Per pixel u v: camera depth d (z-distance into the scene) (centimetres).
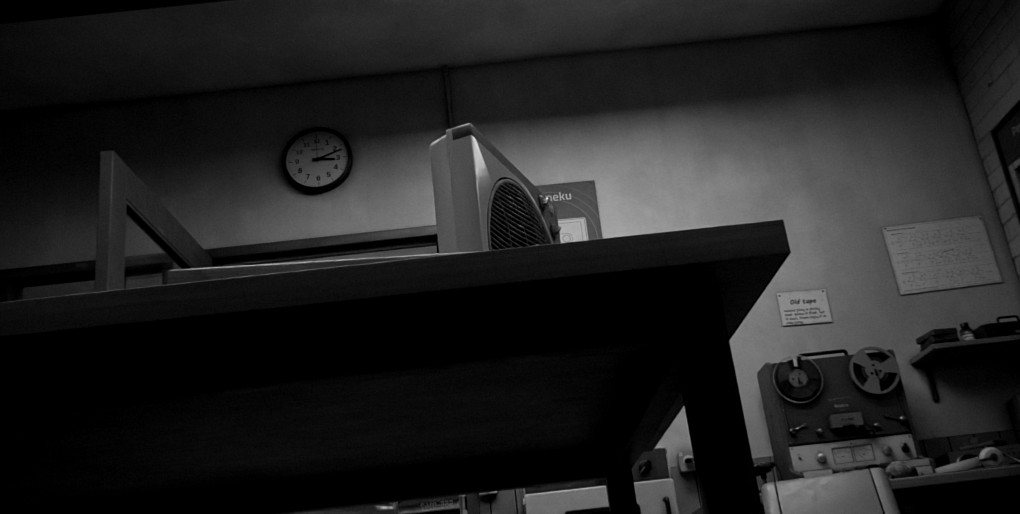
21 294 414.8
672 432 380.0
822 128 425.6
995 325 373.4
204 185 421.4
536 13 409.0
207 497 154.0
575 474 154.2
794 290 399.6
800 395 359.3
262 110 434.0
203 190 420.6
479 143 144.7
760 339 392.6
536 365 104.2
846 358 366.0
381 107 433.4
